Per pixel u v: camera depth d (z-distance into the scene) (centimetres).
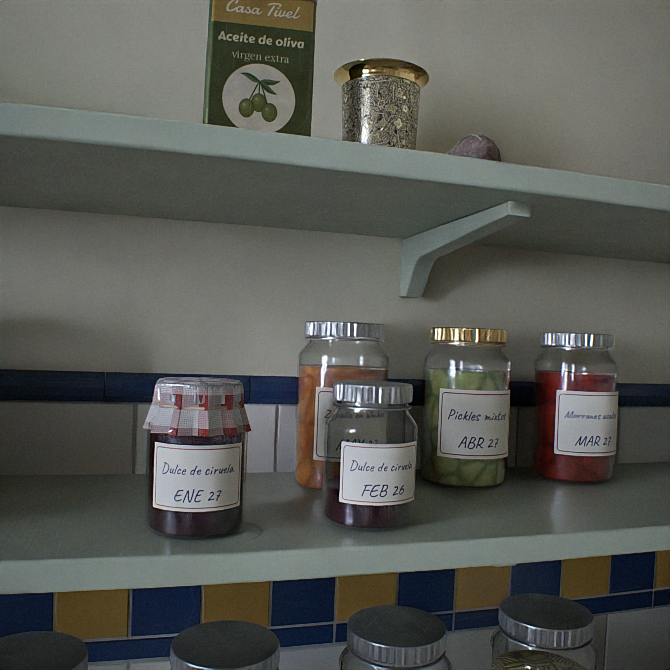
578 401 69.5
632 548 53.2
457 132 78.1
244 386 69.5
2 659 48.3
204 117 53.8
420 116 76.7
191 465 45.7
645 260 84.8
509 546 49.9
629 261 85.2
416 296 74.4
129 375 66.8
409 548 47.6
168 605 68.0
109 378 65.8
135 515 51.9
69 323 65.9
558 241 72.9
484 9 79.1
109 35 66.8
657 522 55.3
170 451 45.9
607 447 69.9
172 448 45.8
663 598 86.3
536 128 81.2
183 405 46.2
